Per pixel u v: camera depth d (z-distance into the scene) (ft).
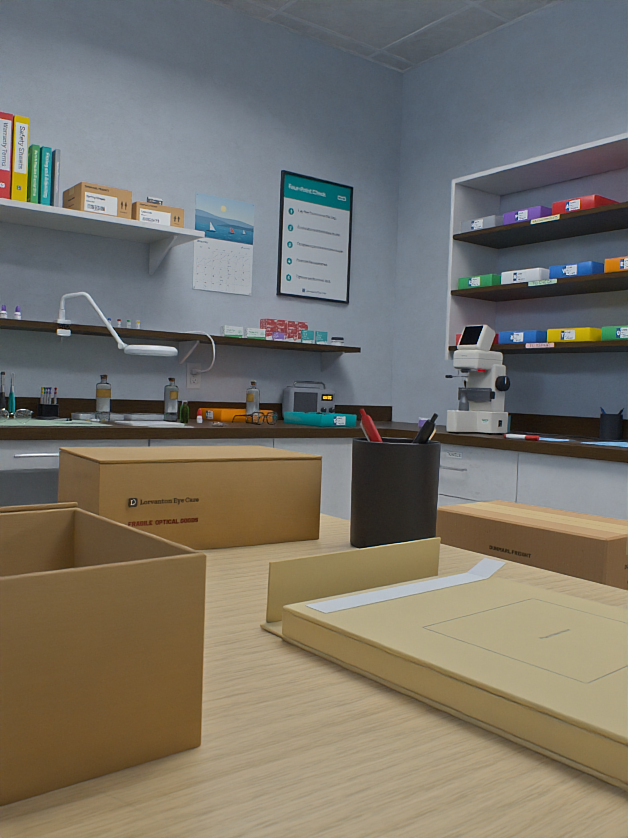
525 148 10.858
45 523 1.230
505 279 9.939
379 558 1.653
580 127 10.113
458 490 9.338
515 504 2.992
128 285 10.266
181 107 10.585
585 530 2.441
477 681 1.057
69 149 9.698
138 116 10.221
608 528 2.495
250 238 11.338
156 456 2.145
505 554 2.595
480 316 11.094
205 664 1.261
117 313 10.195
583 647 1.213
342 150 12.283
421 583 1.592
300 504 2.328
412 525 2.197
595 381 9.914
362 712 1.092
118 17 9.980
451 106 12.048
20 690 0.814
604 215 8.931
